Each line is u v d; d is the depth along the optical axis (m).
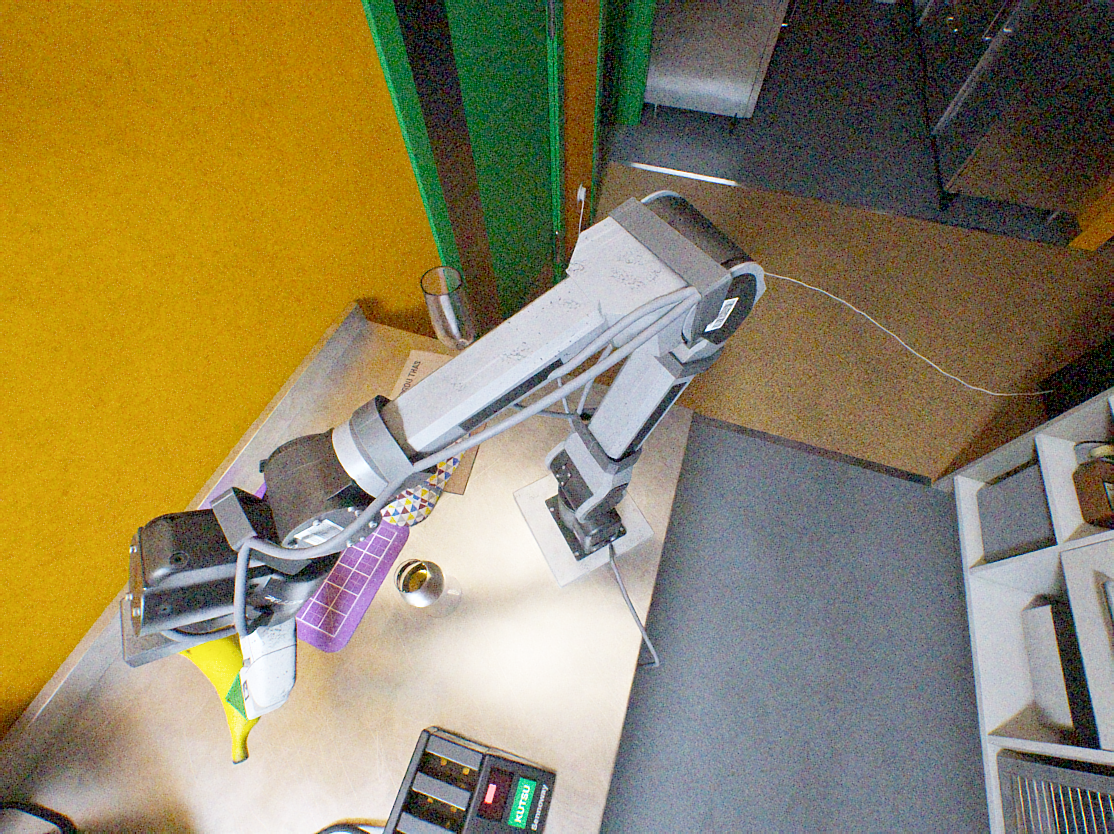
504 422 0.243
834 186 2.523
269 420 0.665
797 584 1.451
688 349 0.320
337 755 0.495
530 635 0.554
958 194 2.483
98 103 0.407
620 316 0.250
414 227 0.910
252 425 0.656
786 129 2.823
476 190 1.132
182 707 0.517
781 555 1.497
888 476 1.639
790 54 3.344
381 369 0.760
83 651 0.508
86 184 0.415
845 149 2.709
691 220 0.269
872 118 2.887
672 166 2.624
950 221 2.367
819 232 2.325
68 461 0.460
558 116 1.467
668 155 2.681
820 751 1.231
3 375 0.397
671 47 2.529
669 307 0.244
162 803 0.474
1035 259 2.218
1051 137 2.026
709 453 1.688
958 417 1.764
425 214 0.934
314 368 0.723
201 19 0.464
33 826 0.465
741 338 1.969
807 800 1.179
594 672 0.534
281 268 0.639
